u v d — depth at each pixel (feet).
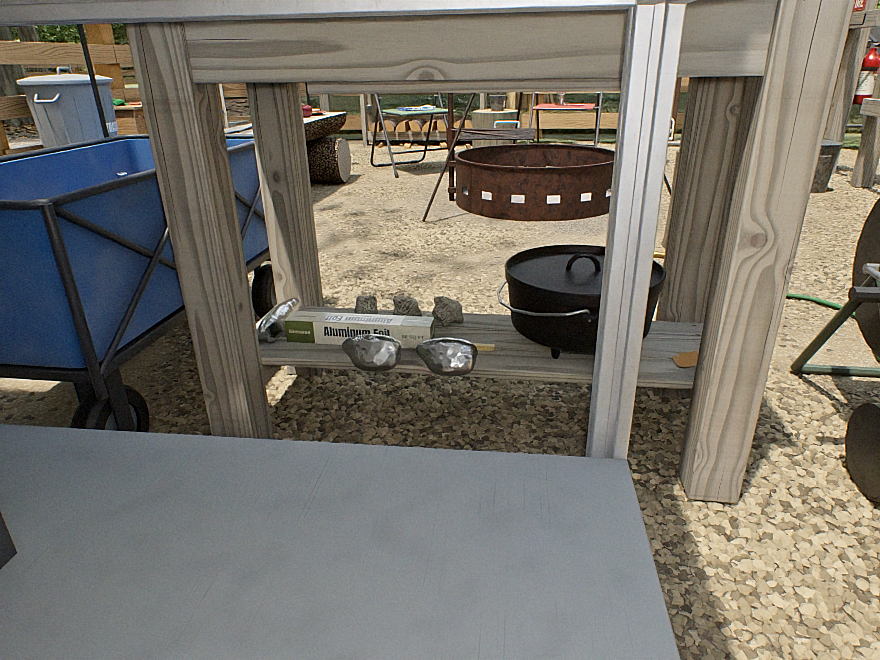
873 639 2.716
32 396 4.820
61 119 12.575
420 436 4.241
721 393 3.248
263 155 4.338
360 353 3.748
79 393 3.678
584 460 2.683
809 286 6.870
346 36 2.829
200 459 2.737
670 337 4.131
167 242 4.068
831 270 7.370
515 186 9.664
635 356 2.482
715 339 3.162
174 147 3.140
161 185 3.239
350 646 1.845
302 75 2.932
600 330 2.561
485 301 6.608
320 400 4.731
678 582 3.022
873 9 12.029
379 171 14.628
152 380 5.046
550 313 3.498
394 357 3.725
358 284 7.180
